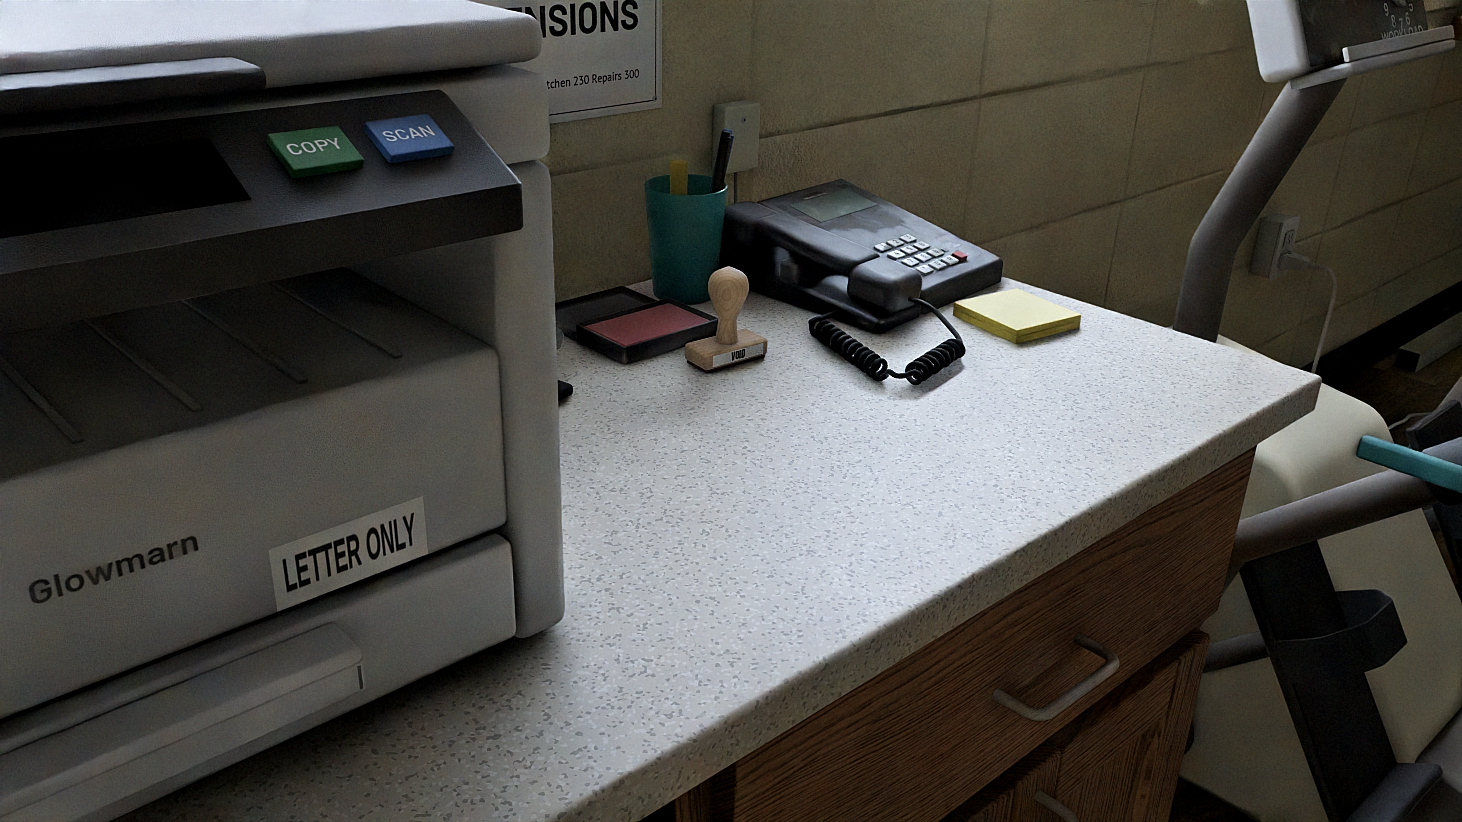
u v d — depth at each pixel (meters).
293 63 0.440
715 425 0.858
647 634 0.633
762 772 0.652
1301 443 1.384
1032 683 0.849
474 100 0.492
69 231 0.370
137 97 0.387
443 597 0.562
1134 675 1.012
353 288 0.608
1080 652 0.887
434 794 0.525
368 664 0.546
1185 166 2.022
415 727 0.563
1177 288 2.154
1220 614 1.442
